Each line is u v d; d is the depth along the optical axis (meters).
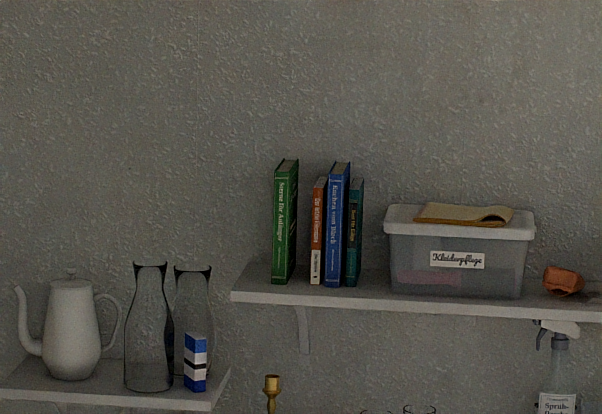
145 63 3.335
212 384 3.309
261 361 3.430
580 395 3.368
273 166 3.347
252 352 3.429
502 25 3.240
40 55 3.356
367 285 3.226
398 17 3.260
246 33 3.300
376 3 3.259
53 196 3.411
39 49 3.354
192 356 3.247
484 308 3.107
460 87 3.273
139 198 3.391
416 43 3.266
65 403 3.492
